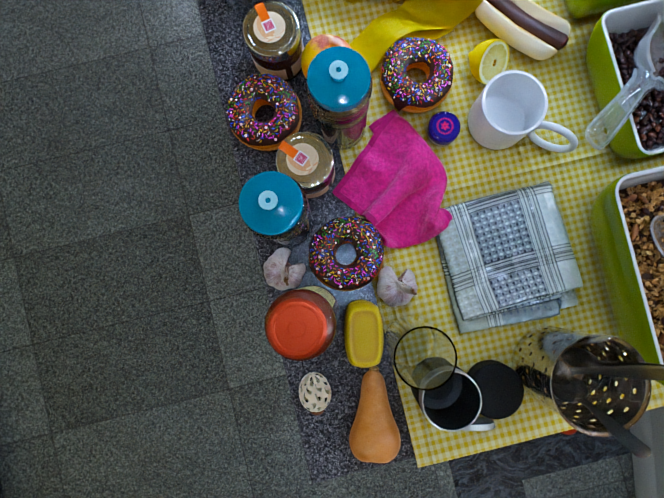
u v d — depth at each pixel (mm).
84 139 1582
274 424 1537
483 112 594
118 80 1592
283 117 624
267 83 629
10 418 1539
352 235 620
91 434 1536
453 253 644
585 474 1528
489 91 644
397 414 651
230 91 673
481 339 655
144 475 1529
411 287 591
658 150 577
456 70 673
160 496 1526
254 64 675
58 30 1601
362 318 514
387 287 622
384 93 656
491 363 627
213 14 679
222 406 1540
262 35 592
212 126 1584
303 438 650
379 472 1529
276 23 592
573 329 656
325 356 655
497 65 645
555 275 636
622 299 585
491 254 644
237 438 1535
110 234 1567
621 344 528
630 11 594
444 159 667
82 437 1536
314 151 585
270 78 632
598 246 632
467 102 671
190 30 1600
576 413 586
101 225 1569
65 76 1593
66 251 1565
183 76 1592
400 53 629
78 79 1592
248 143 631
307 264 661
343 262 661
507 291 639
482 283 643
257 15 593
